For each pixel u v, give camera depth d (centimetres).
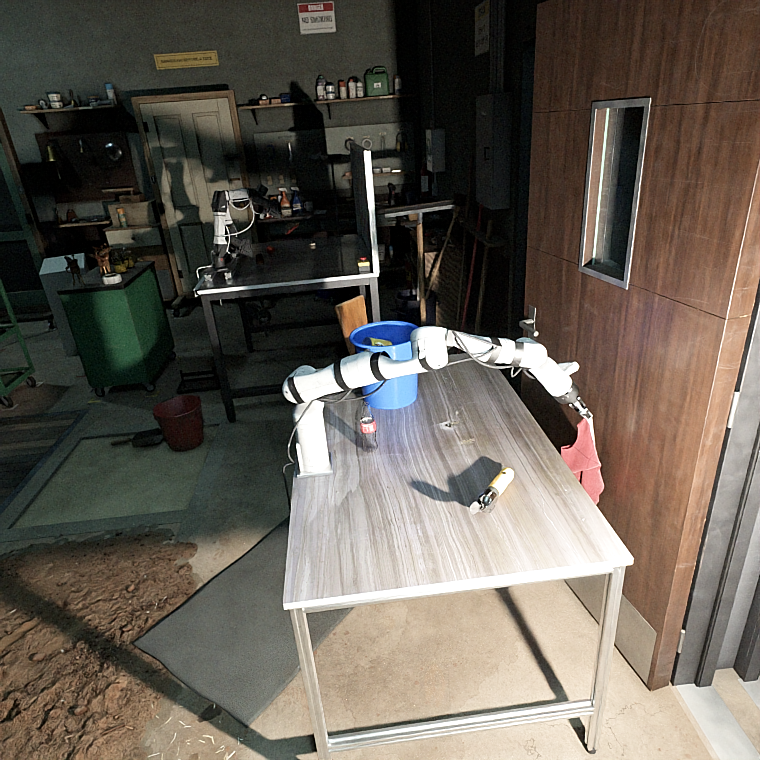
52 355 507.1
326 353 465.0
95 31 541.1
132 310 391.8
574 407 166.4
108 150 580.6
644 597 174.6
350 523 150.7
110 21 538.7
